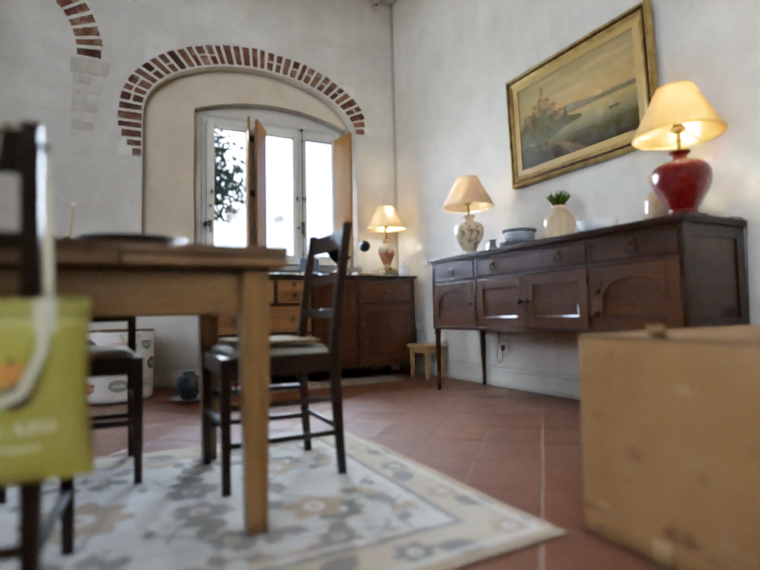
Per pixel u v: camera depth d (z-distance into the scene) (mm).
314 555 1192
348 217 4979
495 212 3954
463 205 4037
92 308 1180
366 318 4501
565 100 3286
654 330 1137
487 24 4050
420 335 4920
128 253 1191
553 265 2769
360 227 5148
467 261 3468
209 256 1254
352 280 4460
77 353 852
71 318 842
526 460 1942
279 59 4855
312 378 4628
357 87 5237
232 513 1457
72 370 847
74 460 869
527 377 3610
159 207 4390
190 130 4552
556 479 1713
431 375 4650
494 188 3966
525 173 3613
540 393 3493
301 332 2147
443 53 4604
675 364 1080
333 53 5134
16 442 816
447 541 1249
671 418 1088
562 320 2710
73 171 3997
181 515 1450
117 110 4174
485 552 1187
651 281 2261
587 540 1251
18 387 799
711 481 1003
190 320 4337
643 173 2830
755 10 2313
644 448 1149
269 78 4928
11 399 795
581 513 1420
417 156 4995
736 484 957
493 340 3963
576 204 3250
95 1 4144
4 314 798
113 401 3419
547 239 2776
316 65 5038
